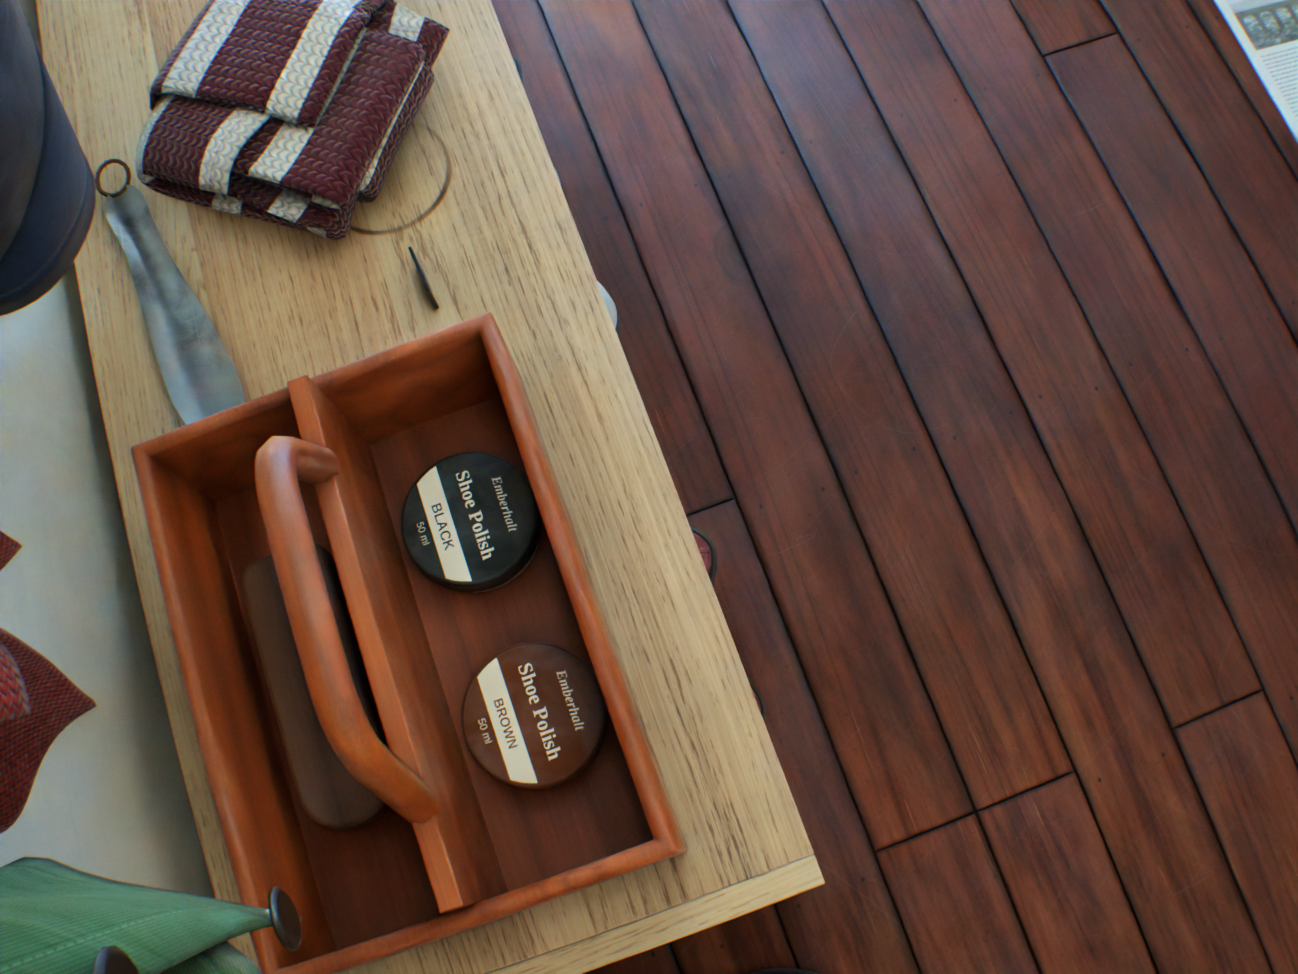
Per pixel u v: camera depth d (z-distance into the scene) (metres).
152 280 0.719
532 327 0.697
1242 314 1.338
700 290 1.380
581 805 0.613
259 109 0.664
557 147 1.445
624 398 0.681
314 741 0.590
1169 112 1.419
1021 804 1.198
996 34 1.461
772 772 0.618
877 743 1.224
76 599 0.624
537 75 1.477
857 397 1.333
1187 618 1.242
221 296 0.715
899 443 1.315
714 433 1.329
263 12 0.683
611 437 0.675
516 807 0.615
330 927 0.601
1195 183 1.389
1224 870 1.166
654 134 1.443
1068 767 1.206
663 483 0.666
